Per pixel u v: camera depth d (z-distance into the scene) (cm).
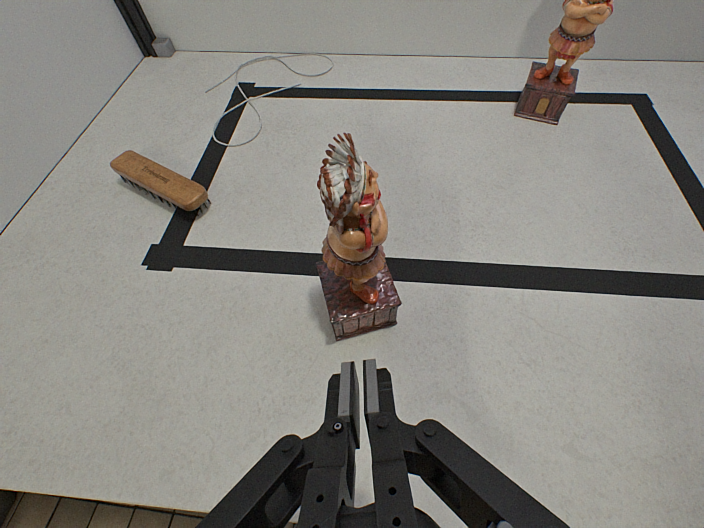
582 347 36.8
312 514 10.6
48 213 49.0
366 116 59.4
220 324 39.2
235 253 44.5
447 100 61.3
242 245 45.2
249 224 47.0
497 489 11.0
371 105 61.0
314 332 38.4
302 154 54.5
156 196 50.3
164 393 35.3
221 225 47.1
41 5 50.7
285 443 13.5
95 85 60.7
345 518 10.9
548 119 56.7
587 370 35.5
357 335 38.1
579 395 34.2
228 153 55.0
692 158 51.9
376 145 55.2
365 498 30.1
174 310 40.3
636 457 31.3
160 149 56.0
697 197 47.7
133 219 48.0
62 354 37.8
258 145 55.9
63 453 32.5
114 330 39.1
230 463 31.8
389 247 44.4
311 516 10.5
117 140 57.5
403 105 60.8
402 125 57.8
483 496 10.8
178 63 70.4
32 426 33.9
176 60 71.0
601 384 34.7
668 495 29.7
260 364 36.6
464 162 52.6
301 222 47.0
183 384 35.7
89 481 31.3
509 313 39.1
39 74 51.1
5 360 37.6
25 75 49.1
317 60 69.7
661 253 42.9
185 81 66.7
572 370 35.5
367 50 69.7
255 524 11.8
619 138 54.7
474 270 42.2
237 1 64.3
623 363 35.8
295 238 45.6
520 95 60.9
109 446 32.8
